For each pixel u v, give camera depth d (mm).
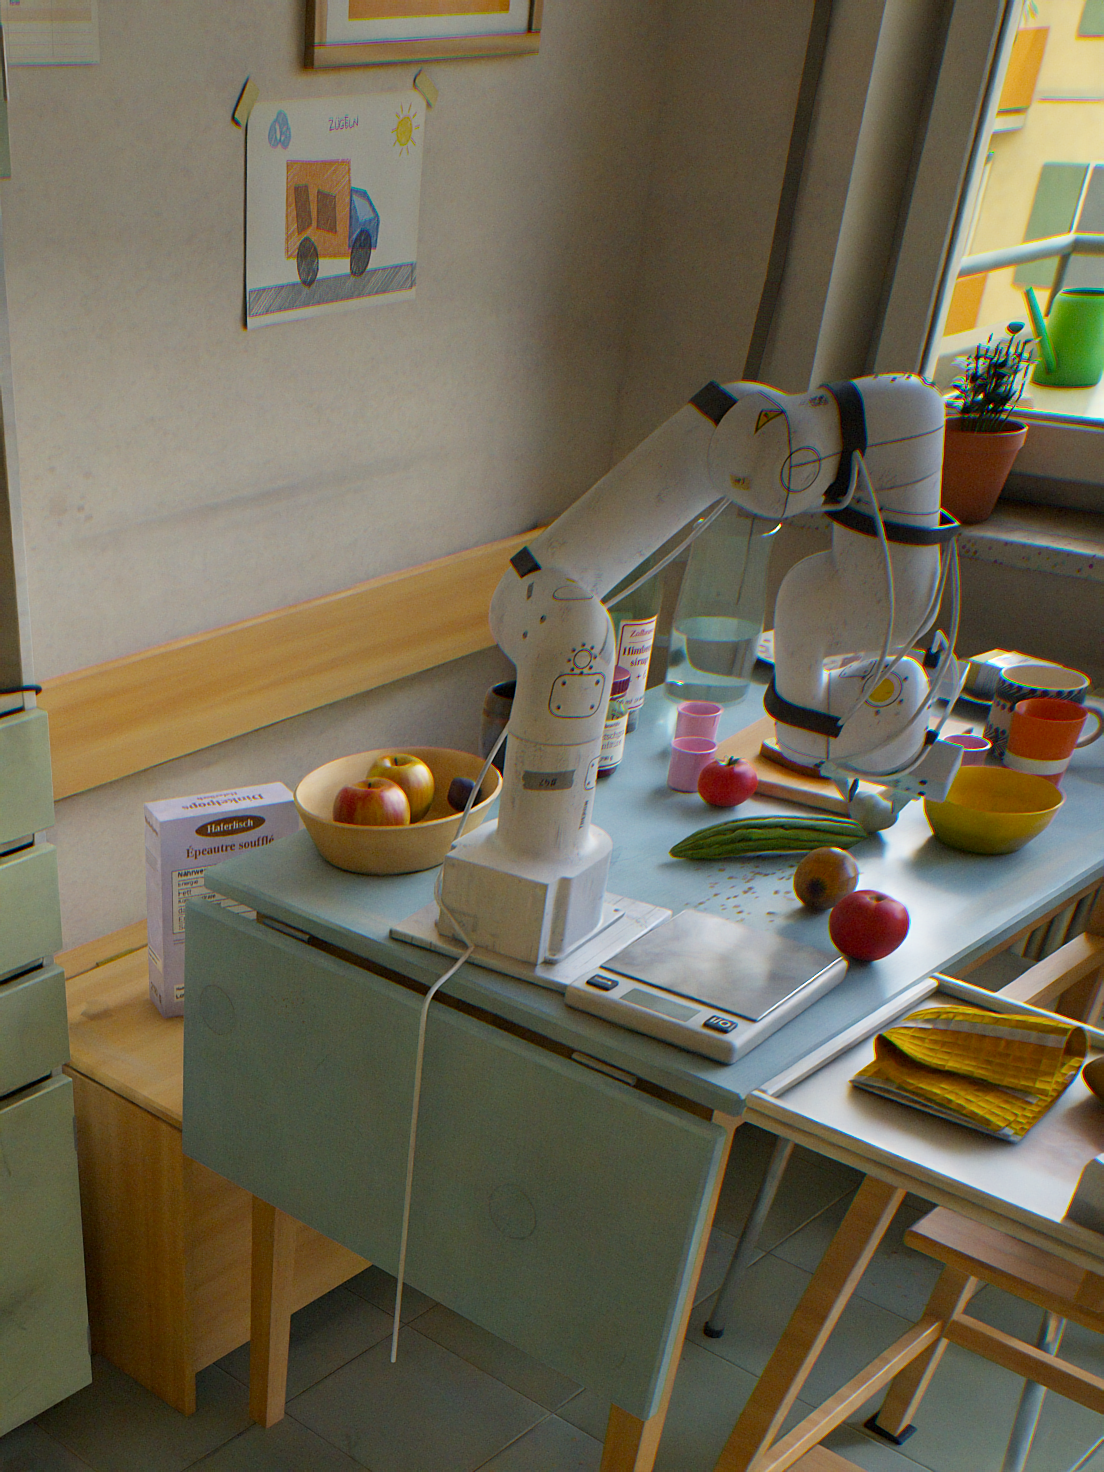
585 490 2453
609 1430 1609
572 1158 1395
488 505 2327
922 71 2055
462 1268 1555
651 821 1697
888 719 1374
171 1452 2058
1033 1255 1396
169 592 2015
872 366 2260
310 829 1606
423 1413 2101
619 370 2381
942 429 1251
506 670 2525
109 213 1728
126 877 2188
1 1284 1841
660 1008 1342
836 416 1234
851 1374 2134
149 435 1890
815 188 2092
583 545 1389
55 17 1592
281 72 1788
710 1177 1306
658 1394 1448
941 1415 2069
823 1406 1741
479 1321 1568
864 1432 2049
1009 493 2202
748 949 1414
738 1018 1326
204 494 1982
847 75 2011
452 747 2523
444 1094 1479
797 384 2213
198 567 2027
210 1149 1779
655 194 2244
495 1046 1409
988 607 2156
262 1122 1692
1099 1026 1919
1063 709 1694
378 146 1914
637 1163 1345
